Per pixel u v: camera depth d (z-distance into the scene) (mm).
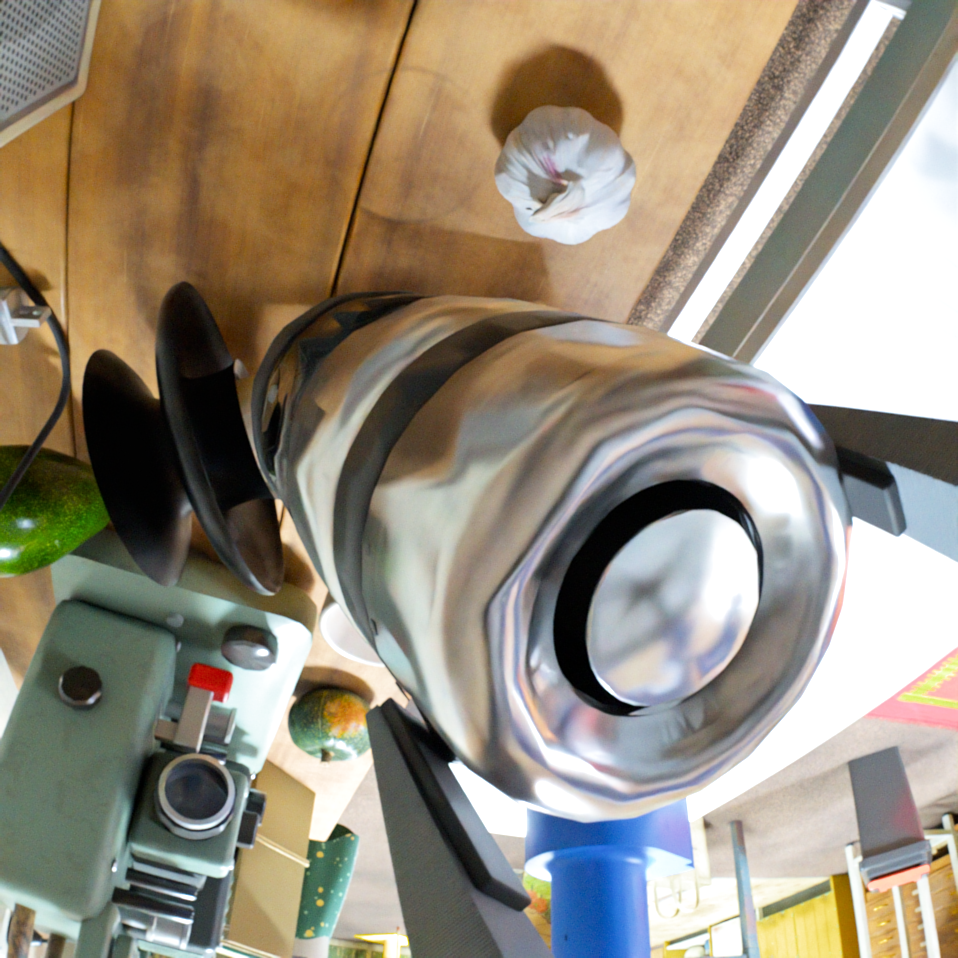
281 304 314
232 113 250
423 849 67
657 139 252
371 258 296
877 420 71
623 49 228
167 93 242
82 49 209
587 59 232
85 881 302
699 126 246
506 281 301
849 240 238
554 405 55
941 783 2609
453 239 288
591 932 473
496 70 237
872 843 2069
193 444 221
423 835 68
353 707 537
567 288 302
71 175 266
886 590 388
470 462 58
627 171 234
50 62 190
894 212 227
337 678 549
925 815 2931
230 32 226
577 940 473
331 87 243
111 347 332
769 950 3863
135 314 318
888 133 216
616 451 55
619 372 56
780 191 810
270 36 228
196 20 221
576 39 226
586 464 55
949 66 182
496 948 53
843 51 666
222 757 470
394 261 297
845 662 446
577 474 55
